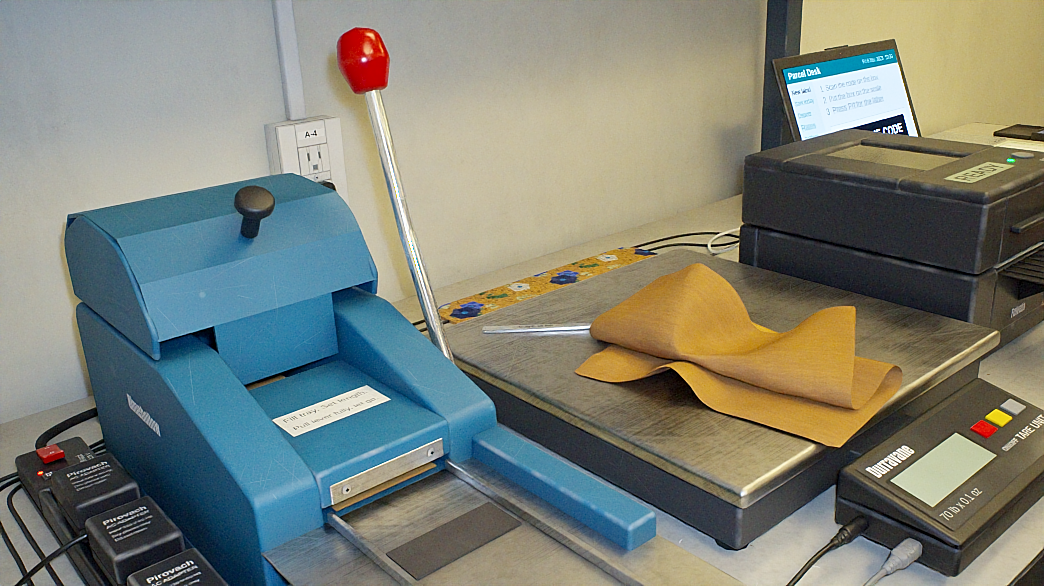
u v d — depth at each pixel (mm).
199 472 561
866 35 1675
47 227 847
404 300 1101
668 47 1338
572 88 1233
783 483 600
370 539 516
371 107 645
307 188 692
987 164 884
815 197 917
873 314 830
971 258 812
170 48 881
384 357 621
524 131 1196
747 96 1487
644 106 1334
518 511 530
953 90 1945
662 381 720
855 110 1374
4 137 807
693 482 602
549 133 1225
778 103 1451
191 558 531
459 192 1150
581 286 931
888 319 818
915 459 624
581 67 1235
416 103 1078
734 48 1437
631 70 1299
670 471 617
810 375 669
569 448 713
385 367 621
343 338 659
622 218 1359
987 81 2040
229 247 617
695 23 1364
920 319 815
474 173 1158
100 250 613
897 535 587
